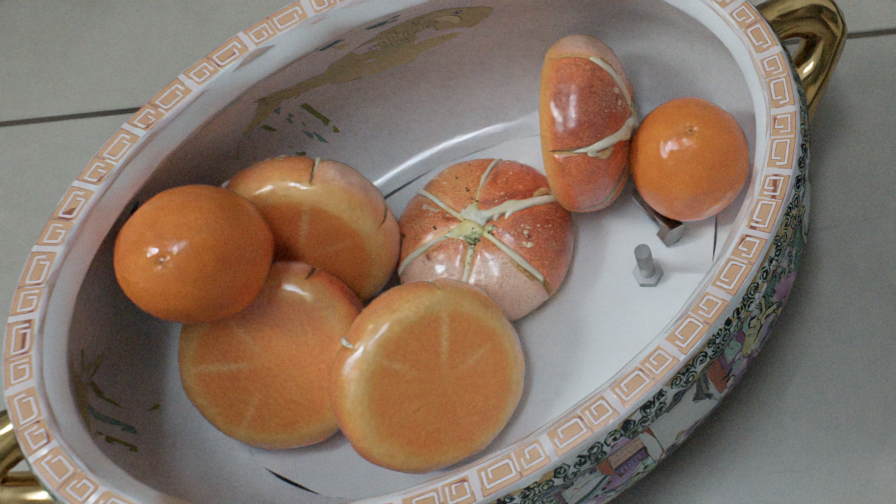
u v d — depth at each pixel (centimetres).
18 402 55.4
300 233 67.4
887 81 83.6
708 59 75.0
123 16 85.6
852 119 82.4
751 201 59.9
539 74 77.7
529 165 77.3
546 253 71.0
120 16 85.6
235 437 66.8
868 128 82.1
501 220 70.7
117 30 85.1
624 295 73.7
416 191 76.5
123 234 59.6
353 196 67.1
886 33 85.4
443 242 70.2
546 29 75.6
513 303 70.2
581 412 55.3
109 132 81.8
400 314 63.8
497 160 74.1
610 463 59.7
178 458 67.7
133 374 67.9
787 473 72.4
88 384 63.7
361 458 69.5
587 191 69.0
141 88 83.2
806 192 67.6
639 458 61.2
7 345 56.5
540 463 54.3
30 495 58.8
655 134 69.2
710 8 64.8
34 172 80.5
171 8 85.9
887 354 75.5
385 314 63.8
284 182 65.8
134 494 54.0
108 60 84.1
